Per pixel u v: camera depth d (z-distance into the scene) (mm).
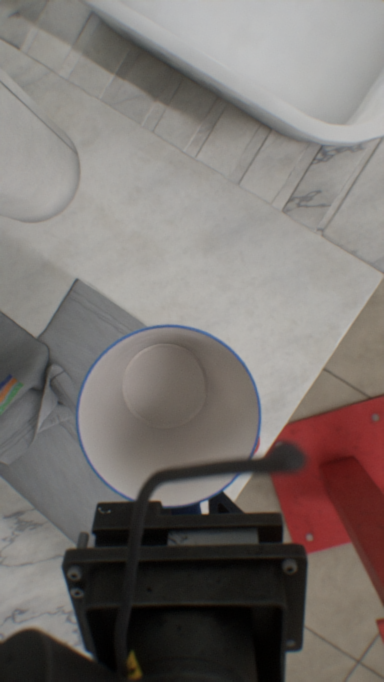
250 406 270
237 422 290
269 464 107
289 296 604
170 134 604
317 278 600
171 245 613
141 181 611
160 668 197
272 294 606
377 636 1537
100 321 623
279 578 223
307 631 1555
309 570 1541
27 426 612
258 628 251
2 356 624
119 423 328
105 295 625
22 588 663
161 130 604
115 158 612
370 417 1479
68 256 626
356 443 1488
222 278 610
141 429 350
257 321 610
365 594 1530
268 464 108
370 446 1485
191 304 616
